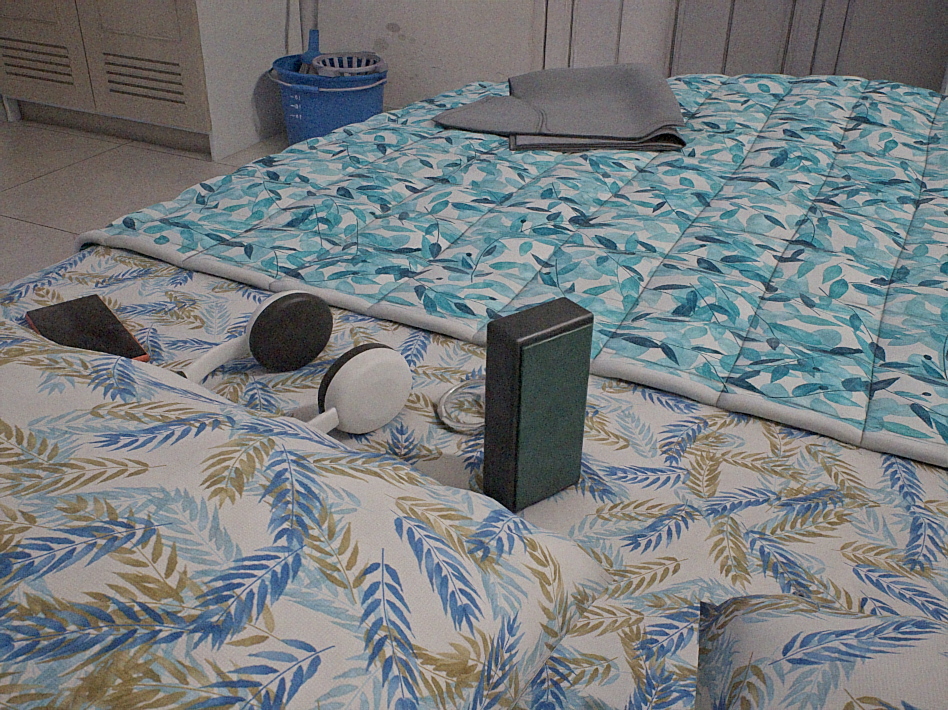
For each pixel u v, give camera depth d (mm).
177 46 2737
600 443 767
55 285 1003
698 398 828
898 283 1023
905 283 1019
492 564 467
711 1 2583
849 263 1051
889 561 658
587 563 514
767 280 1034
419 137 1476
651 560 654
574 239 1121
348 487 472
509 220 1160
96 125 3109
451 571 444
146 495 432
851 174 1292
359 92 2806
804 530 684
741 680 416
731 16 2570
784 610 444
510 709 482
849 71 2477
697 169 1305
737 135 1434
